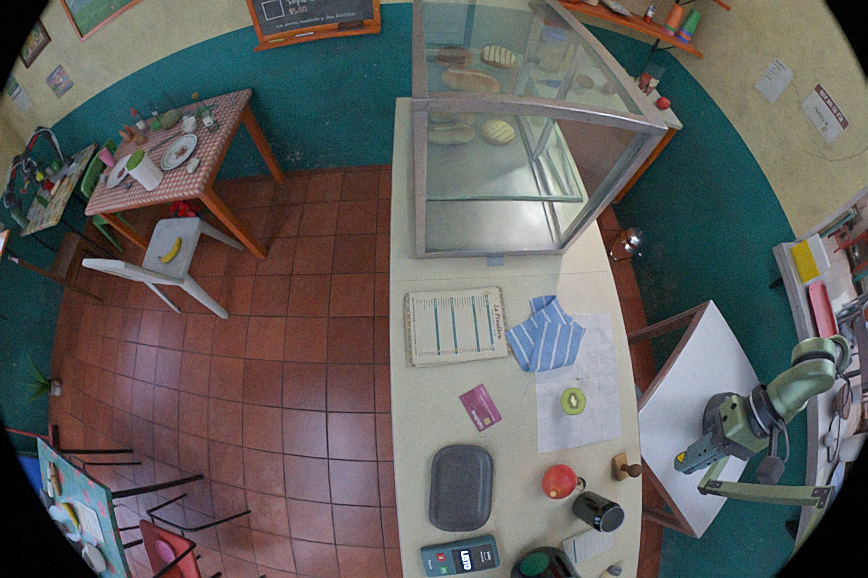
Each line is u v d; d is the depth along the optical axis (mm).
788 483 370
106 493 398
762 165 712
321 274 1621
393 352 587
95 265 700
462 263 678
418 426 526
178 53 932
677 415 571
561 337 590
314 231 1736
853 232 1982
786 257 567
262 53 1103
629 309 1605
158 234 1207
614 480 469
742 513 526
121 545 314
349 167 1959
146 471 968
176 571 381
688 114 1091
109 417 1053
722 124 888
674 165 1272
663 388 605
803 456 358
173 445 1095
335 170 1945
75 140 1047
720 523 618
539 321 610
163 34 799
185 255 1166
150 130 1141
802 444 387
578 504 429
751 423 176
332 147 1784
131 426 1075
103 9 476
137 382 1213
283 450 1199
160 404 1188
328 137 1702
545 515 443
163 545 513
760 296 767
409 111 899
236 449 1162
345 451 1231
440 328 606
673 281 1346
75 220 1527
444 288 651
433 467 478
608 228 1849
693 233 1185
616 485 463
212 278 1566
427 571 371
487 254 672
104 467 867
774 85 539
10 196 567
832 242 2189
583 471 484
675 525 489
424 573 382
